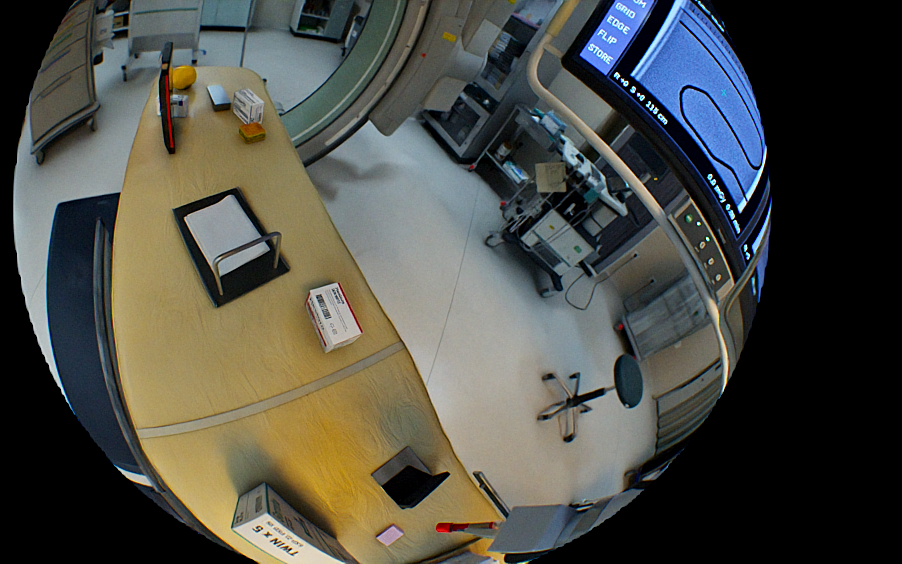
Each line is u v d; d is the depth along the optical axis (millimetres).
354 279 532
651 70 445
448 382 1287
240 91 677
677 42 355
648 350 1720
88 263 821
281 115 1565
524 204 2938
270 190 590
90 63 919
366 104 1398
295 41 3573
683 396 1271
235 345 360
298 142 1436
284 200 589
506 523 114
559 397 1424
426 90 1412
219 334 359
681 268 2012
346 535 207
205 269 411
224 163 582
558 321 1915
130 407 210
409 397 413
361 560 167
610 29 499
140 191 434
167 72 384
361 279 541
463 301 1698
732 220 314
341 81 1469
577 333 1906
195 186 509
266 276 456
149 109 575
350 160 2184
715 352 1114
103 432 370
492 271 1995
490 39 1382
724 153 319
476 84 2438
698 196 405
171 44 415
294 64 3006
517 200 2924
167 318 331
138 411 212
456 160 2920
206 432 252
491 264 2042
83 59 841
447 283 1748
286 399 338
